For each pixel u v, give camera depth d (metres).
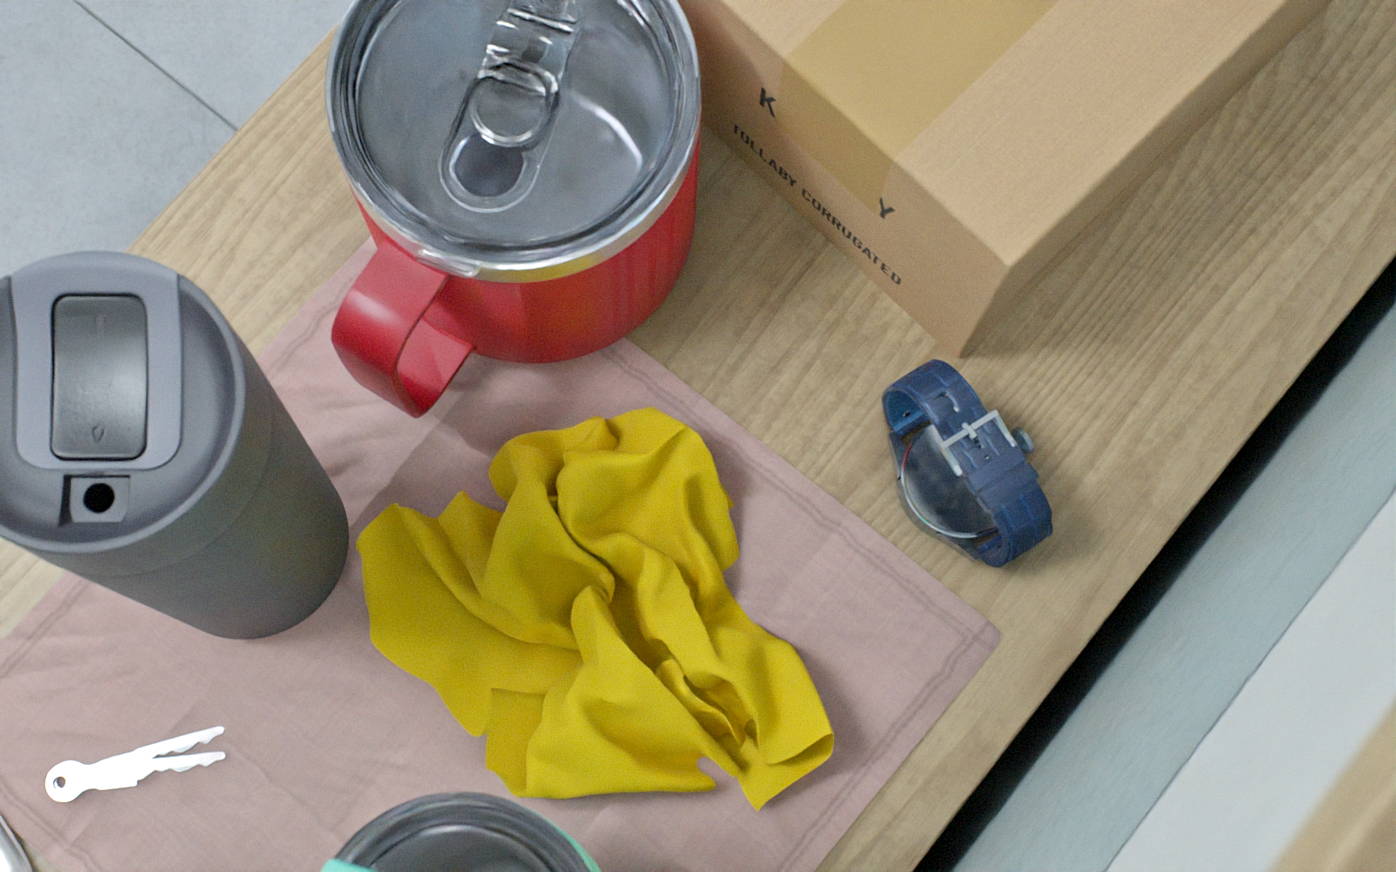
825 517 0.702
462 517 0.689
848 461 0.708
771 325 0.721
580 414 0.712
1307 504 0.580
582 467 0.669
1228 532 0.695
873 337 0.720
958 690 0.688
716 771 0.681
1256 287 0.723
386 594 0.687
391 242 0.619
